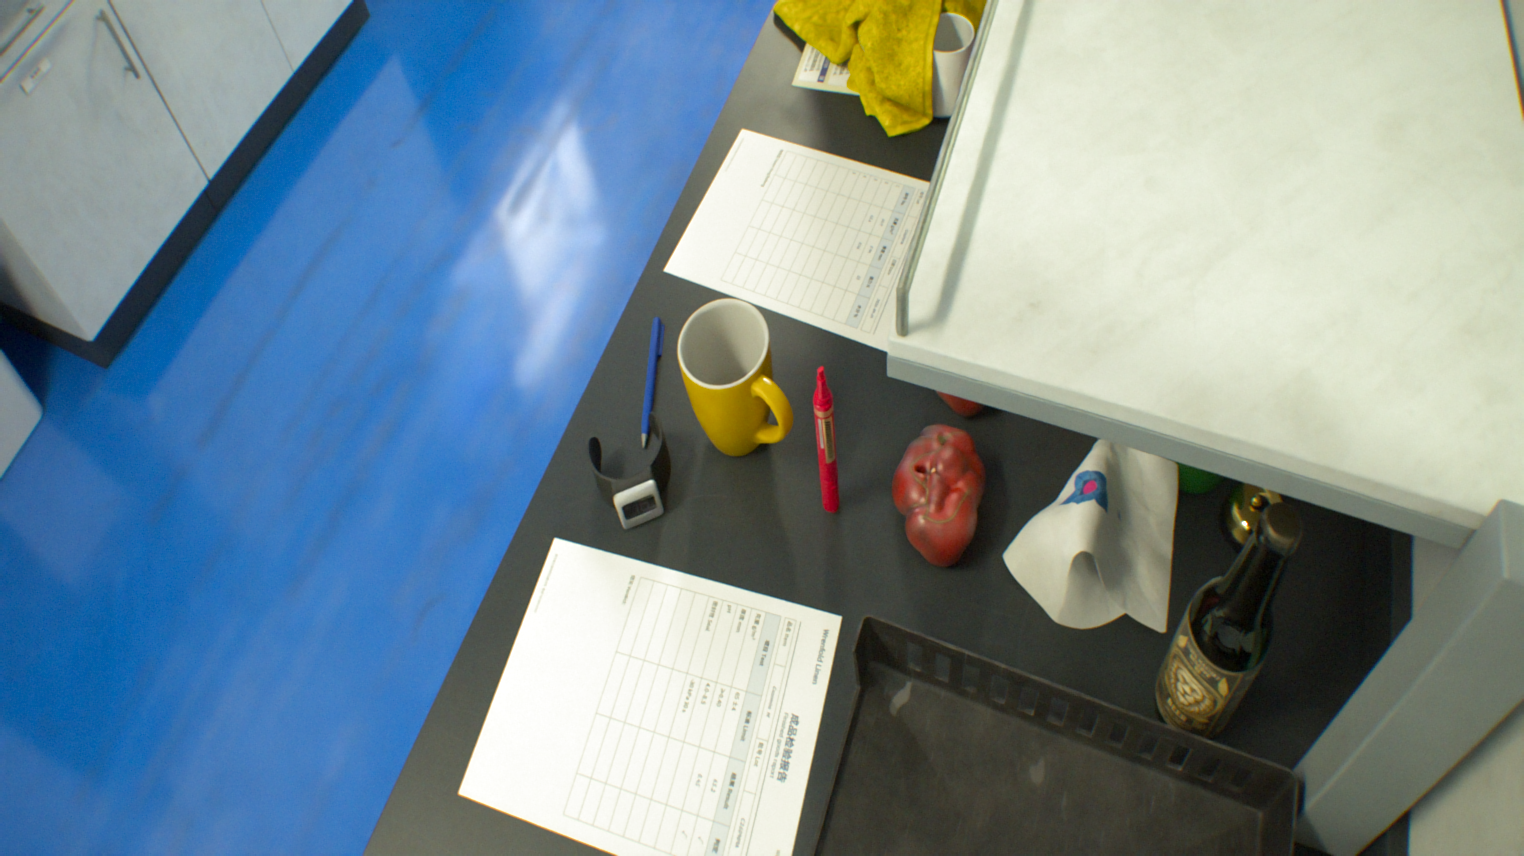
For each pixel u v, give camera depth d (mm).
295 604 1905
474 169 2529
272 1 2560
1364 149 573
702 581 840
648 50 2700
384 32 2939
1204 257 544
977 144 614
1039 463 859
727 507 876
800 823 725
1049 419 533
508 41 2814
